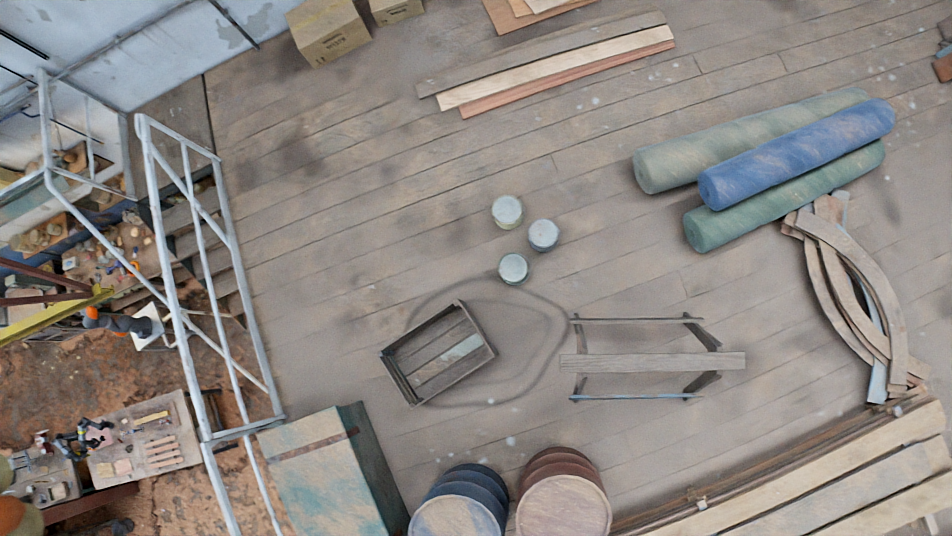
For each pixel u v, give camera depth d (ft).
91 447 15.646
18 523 5.205
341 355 10.525
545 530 7.631
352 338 10.548
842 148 8.574
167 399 16.214
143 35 9.842
